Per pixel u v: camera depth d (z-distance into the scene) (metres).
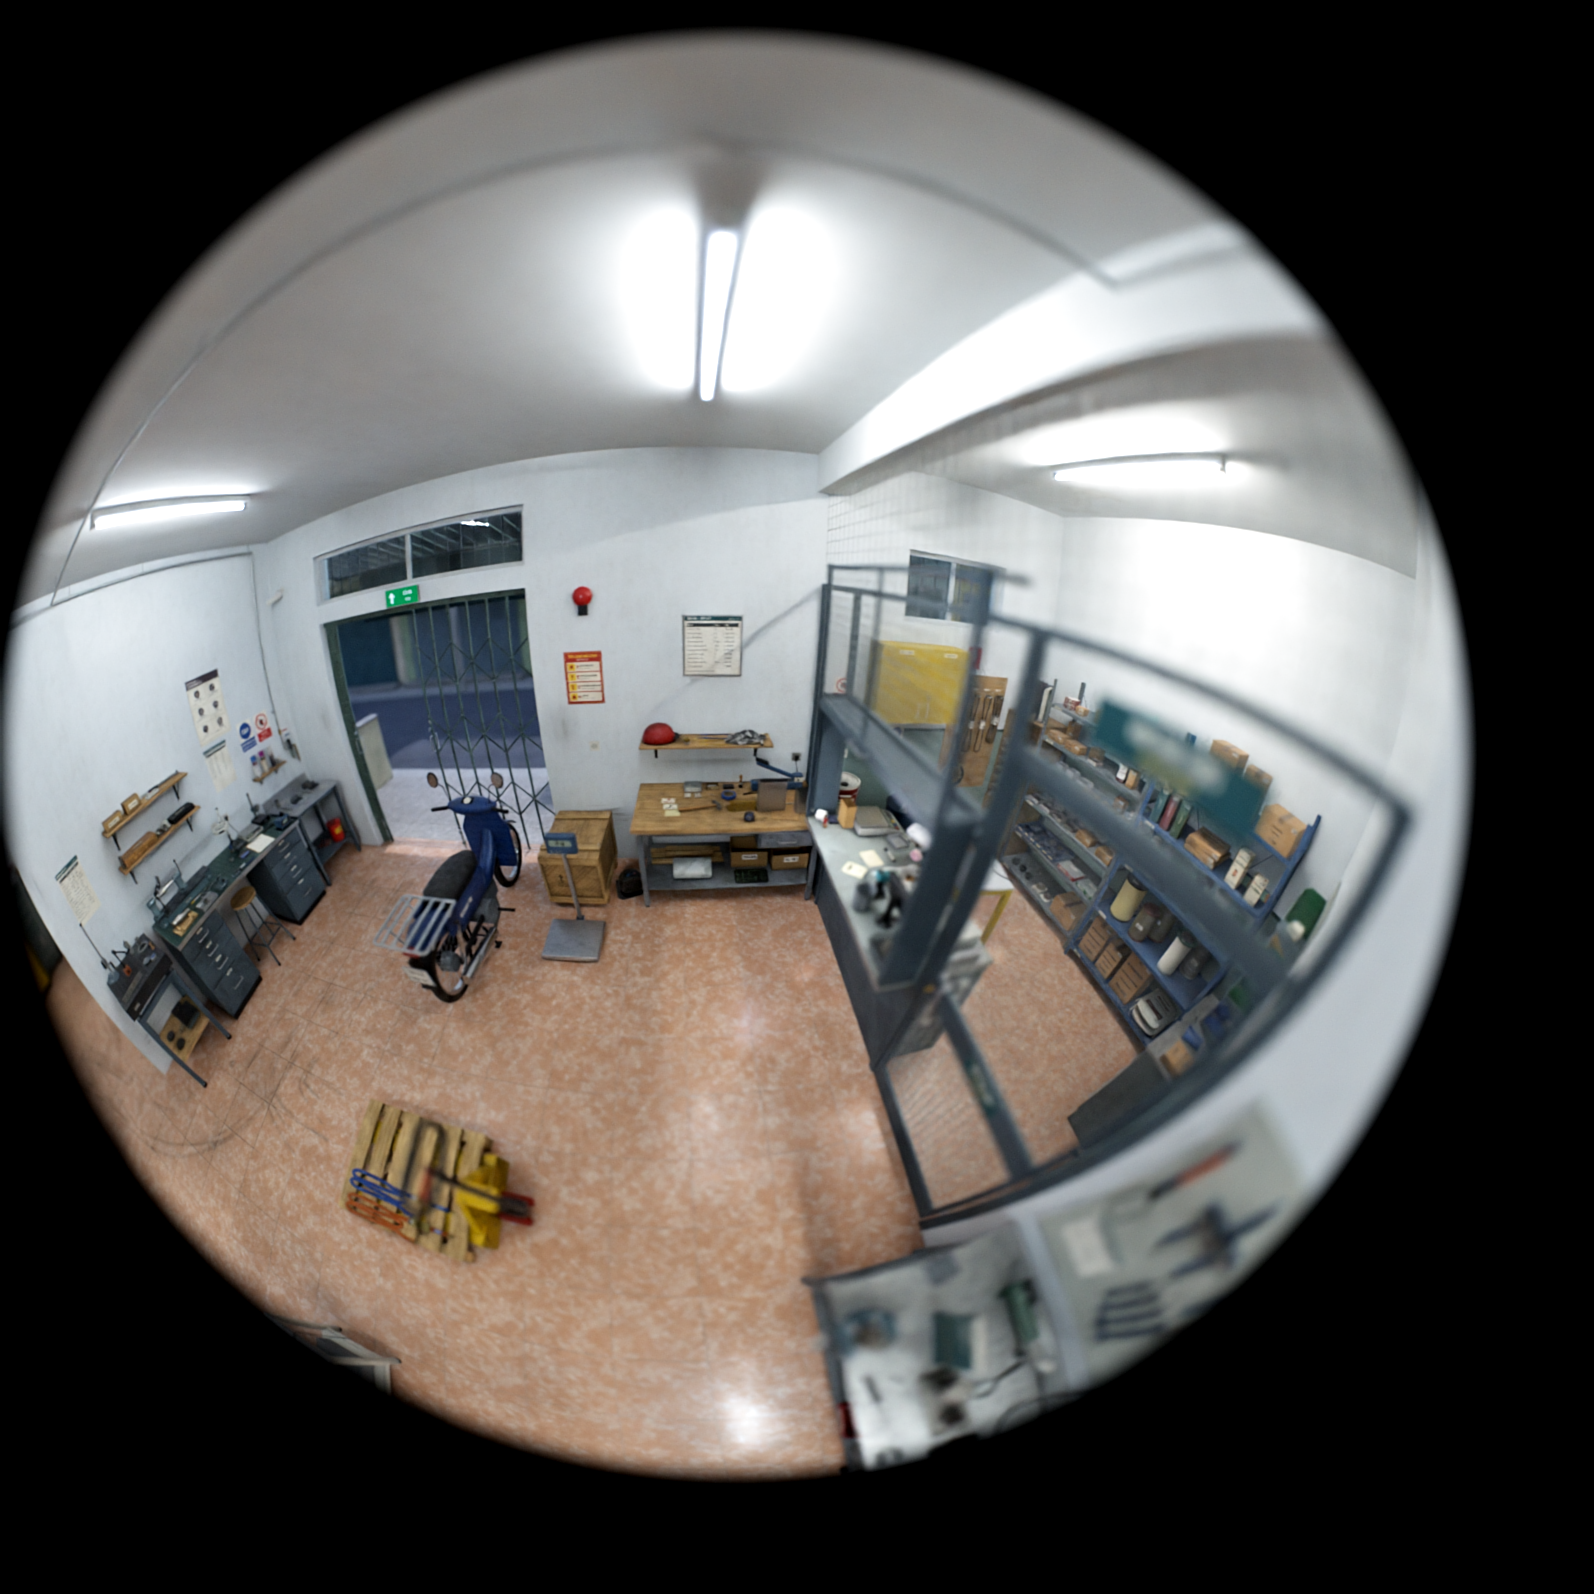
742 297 0.777
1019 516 2.792
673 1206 1.214
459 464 2.112
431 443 1.596
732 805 3.230
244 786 2.149
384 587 2.610
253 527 1.524
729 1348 0.463
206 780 1.664
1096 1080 1.497
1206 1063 0.308
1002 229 0.264
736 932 3.044
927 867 1.332
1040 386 0.641
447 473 2.235
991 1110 0.933
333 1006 1.768
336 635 2.700
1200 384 0.259
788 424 1.982
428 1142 1.158
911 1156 1.317
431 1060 1.709
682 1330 0.553
